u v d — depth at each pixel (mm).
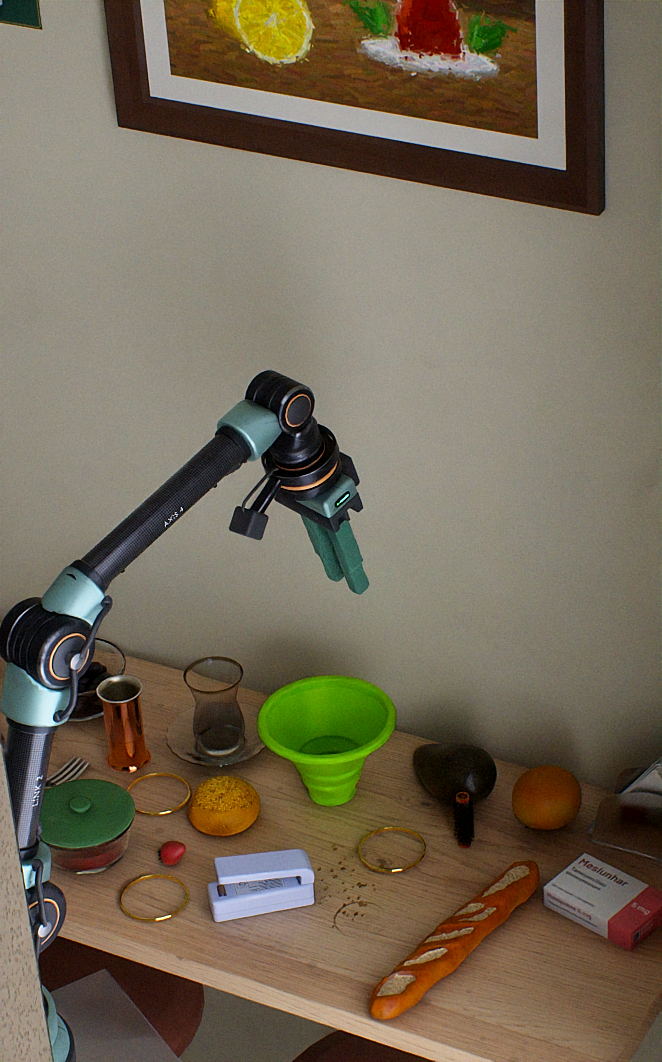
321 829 2819
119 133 2716
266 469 2498
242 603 2984
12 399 2986
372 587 2879
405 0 2463
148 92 2657
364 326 2698
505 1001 2598
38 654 2325
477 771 2789
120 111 2671
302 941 2683
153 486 2954
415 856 2776
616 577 2714
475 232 2574
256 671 3030
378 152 2558
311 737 2865
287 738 2844
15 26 2706
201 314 2791
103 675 3002
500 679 2862
